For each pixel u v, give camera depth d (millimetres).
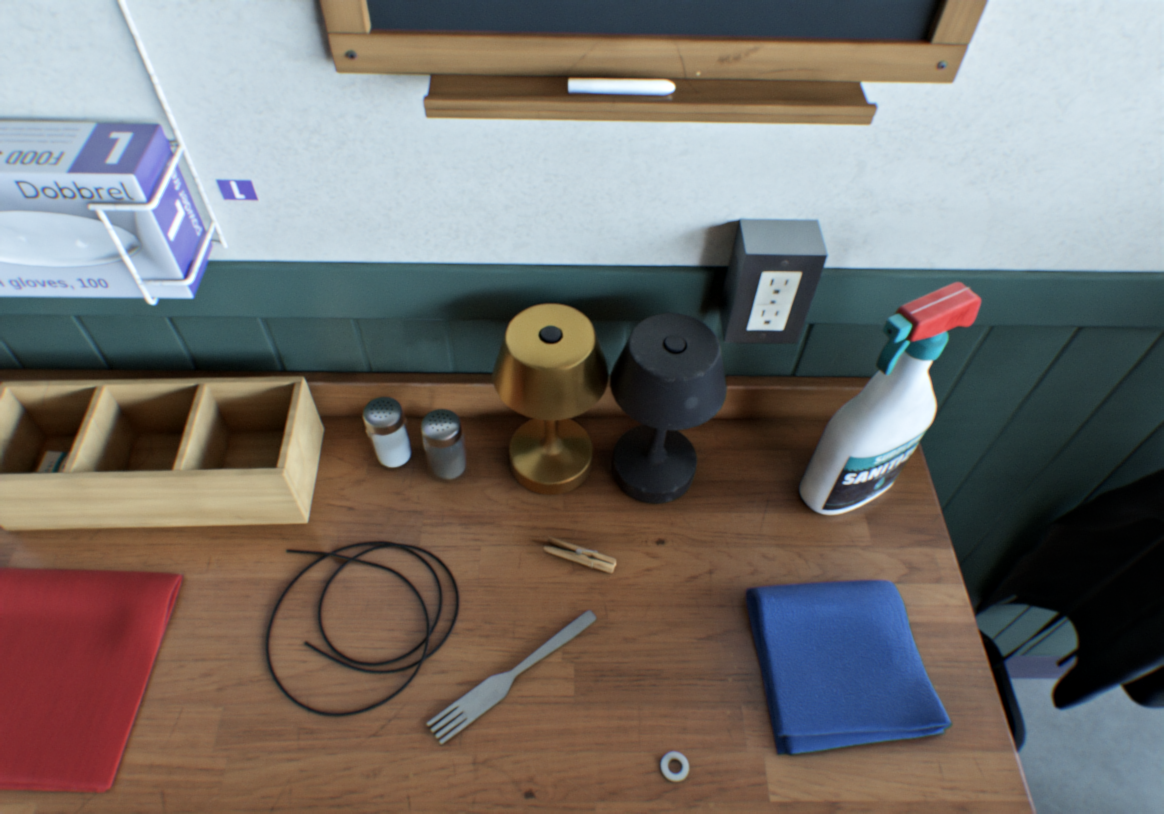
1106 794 1545
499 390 757
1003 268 776
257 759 705
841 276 770
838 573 823
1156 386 920
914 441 798
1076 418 969
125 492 783
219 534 834
